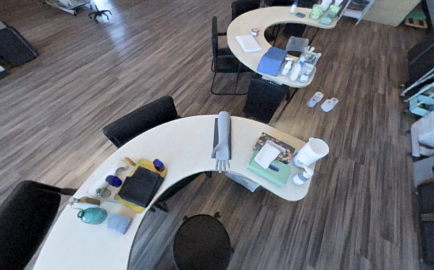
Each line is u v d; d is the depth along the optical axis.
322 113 2.204
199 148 1.095
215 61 2.124
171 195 1.214
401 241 1.409
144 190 0.925
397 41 3.201
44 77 2.664
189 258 0.946
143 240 1.425
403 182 1.687
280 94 1.629
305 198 1.608
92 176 0.993
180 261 0.940
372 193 1.629
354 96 2.377
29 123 2.144
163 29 3.535
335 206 1.566
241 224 1.488
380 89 2.455
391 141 1.957
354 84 2.520
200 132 1.166
